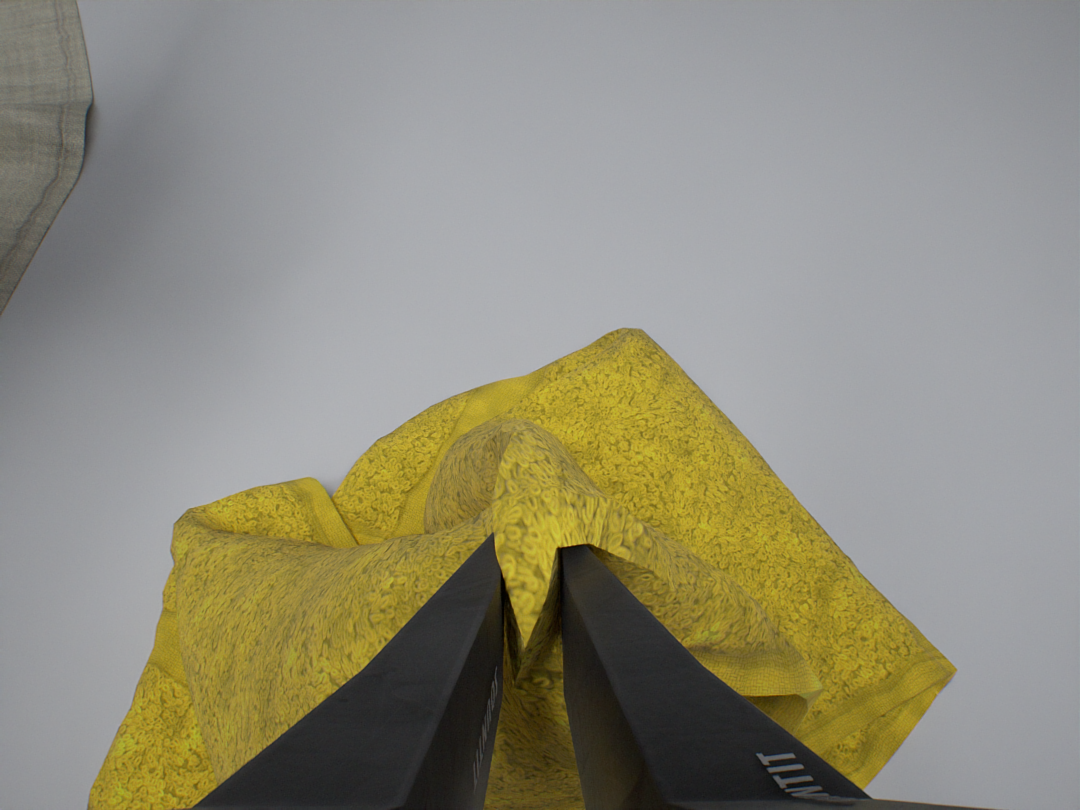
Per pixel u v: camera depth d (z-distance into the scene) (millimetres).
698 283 341
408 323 325
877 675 257
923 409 317
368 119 376
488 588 106
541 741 129
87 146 360
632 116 385
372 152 366
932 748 259
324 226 346
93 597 269
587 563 113
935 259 353
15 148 346
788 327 333
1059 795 254
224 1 409
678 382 286
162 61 387
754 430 310
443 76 391
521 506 112
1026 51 420
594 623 97
